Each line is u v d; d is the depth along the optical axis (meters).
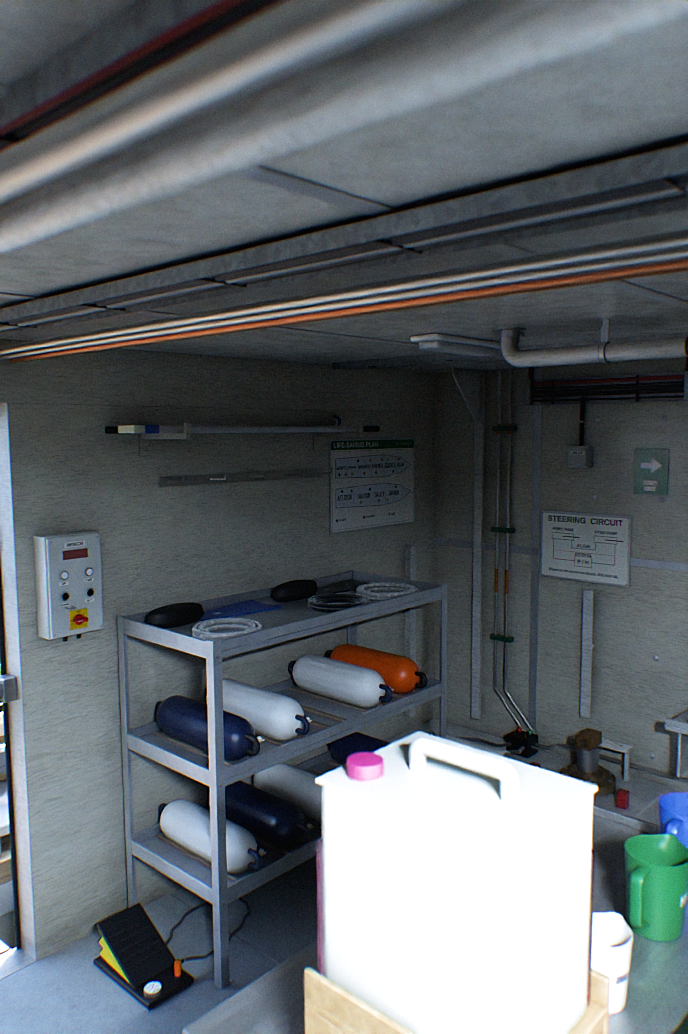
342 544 3.761
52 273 1.499
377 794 0.998
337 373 3.657
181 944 2.837
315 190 0.982
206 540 3.170
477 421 3.998
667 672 3.505
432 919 0.928
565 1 0.374
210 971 2.694
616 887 1.623
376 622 3.985
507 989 0.882
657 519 3.479
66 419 2.699
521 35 0.394
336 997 1.028
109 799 2.923
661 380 3.415
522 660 3.994
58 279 1.557
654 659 3.536
